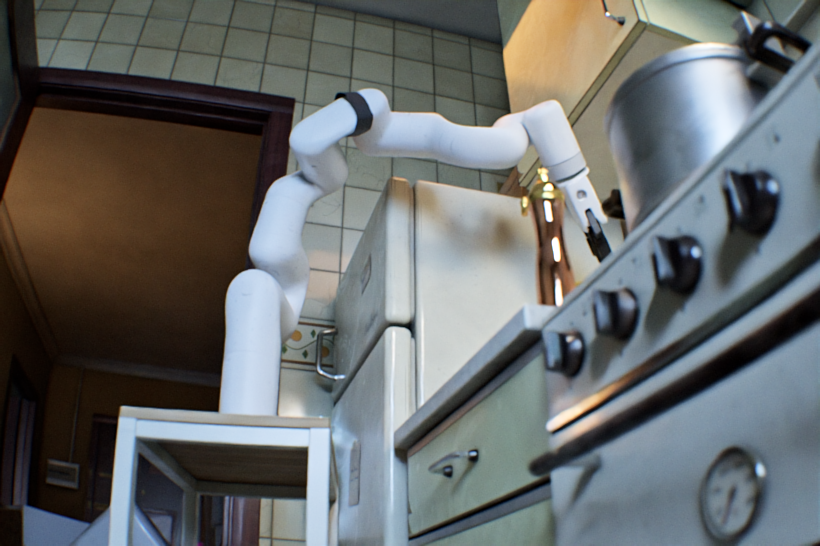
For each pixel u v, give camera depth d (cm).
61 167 327.7
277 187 127.3
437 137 125.9
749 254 43.7
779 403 38.3
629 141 70.2
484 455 86.3
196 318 489.8
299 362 184.1
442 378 130.5
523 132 123.6
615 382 57.9
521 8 163.1
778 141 41.4
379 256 145.6
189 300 464.1
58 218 369.8
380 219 149.4
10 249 391.3
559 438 65.5
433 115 129.0
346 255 202.9
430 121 127.9
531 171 148.4
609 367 59.6
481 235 148.1
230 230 386.3
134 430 88.1
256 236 123.5
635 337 56.3
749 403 41.1
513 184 173.2
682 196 52.3
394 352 130.0
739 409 42.0
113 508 82.7
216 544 374.8
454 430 98.0
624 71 120.4
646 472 51.0
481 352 85.5
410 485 114.3
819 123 37.4
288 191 126.7
